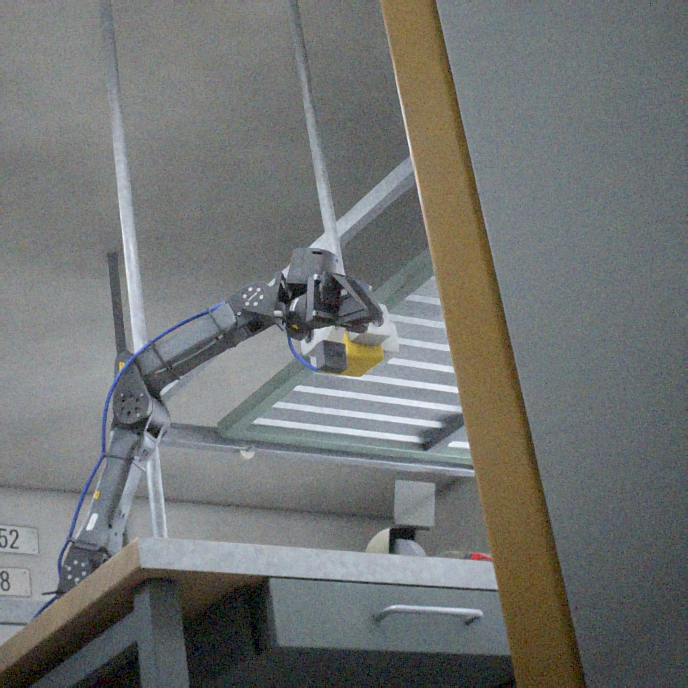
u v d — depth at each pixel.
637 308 0.271
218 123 4.506
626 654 0.260
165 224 4.908
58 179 4.635
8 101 4.301
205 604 2.368
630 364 0.270
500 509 0.295
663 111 0.273
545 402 0.285
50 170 4.593
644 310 0.269
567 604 0.279
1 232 4.829
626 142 0.279
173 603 2.246
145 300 5.278
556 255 0.289
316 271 2.786
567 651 0.276
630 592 0.262
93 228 4.876
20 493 6.384
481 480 0.301
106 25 3.584
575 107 0.291
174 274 5.163
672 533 0.256
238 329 2.797
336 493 6.851
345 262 5.238
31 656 2.463
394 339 3.473
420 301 4.338
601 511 0.270
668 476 0.259
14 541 6.271
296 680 2.417
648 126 0.275
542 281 0.291
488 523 0.297
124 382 2.799
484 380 0.305
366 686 2.490
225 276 5.215
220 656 2.331
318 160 3.654
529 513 0.289
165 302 5.306
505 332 0.303
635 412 0.267
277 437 4.872
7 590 6.161
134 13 4.066
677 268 0.265
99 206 4.779
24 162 4.544
